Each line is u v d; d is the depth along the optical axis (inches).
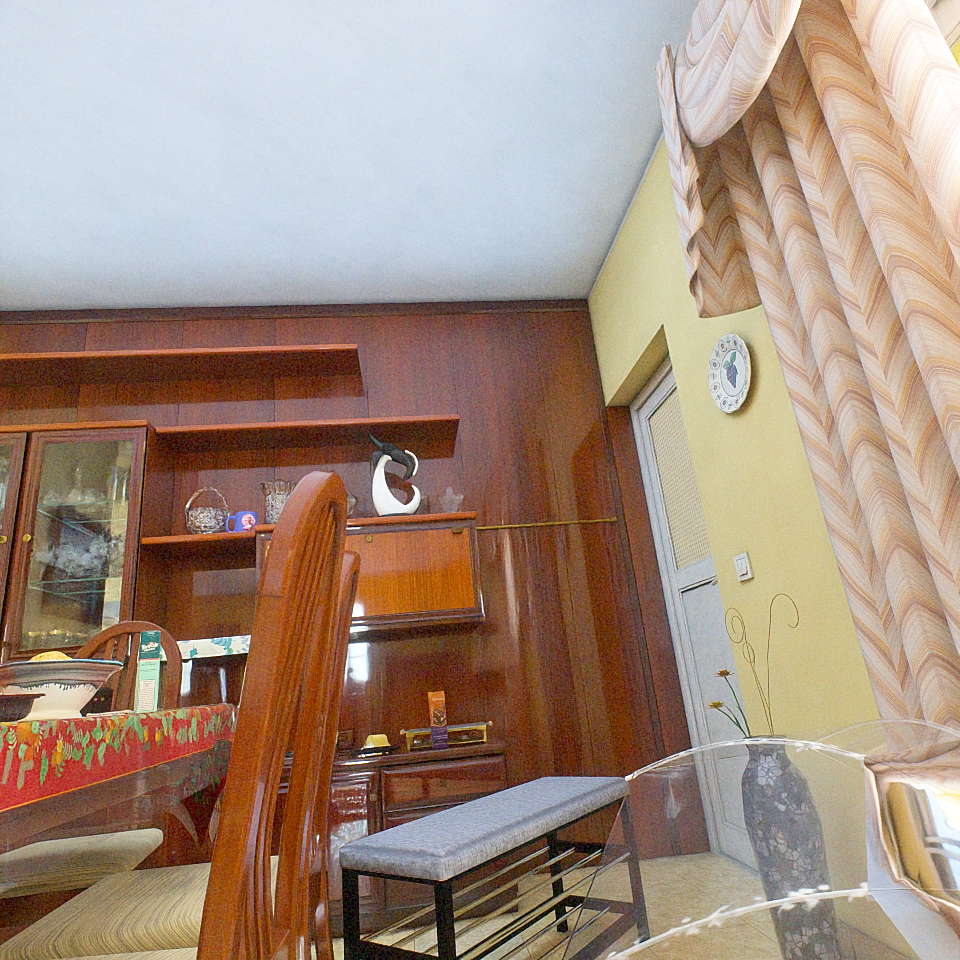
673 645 112.62
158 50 75.95
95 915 37.26
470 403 124.31
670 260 94.20
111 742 31.88
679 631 111.53
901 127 45.70
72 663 41.30
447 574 99.78
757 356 73.13
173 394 118.62
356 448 118.89
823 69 52.88
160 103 82.57
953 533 44.75
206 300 123.22
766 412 71.98
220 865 21.48
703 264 70.86
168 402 118.02
